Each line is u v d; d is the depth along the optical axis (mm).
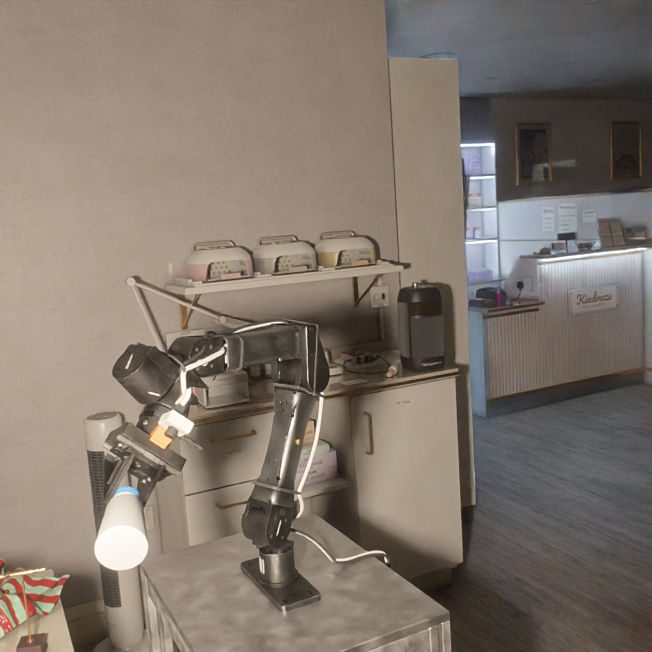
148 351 1008
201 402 2377
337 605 1183
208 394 2437
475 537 3223
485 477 3932
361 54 2867
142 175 2550
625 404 5126
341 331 2943
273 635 1110
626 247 5300
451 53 4968
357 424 2515
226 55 2638
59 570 2554
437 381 2642
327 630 1113
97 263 2512
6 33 2327
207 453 2292
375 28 2883
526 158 7346
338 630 1111
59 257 2458
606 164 7822
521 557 3010
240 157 2695
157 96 2547
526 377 5162
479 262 7208
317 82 2799
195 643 1104
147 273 2589
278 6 2704
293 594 1208
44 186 2417
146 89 2528
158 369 1018
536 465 4056
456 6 3842
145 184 2557
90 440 2374
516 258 6836
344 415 2559
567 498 3575
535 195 7448
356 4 2838
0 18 2316
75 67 2424
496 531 3268
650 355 5596
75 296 2491
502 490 3735
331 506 2753
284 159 2770
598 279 5376
